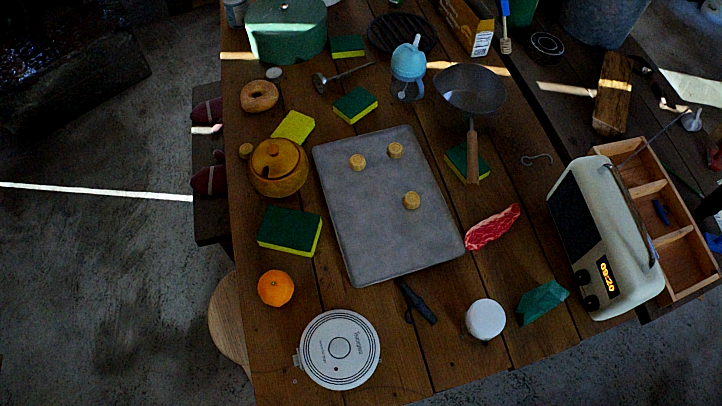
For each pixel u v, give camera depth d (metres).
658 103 0.991
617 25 0.984
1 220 1.485
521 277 0.698
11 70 1.485
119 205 1.559
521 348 0.635
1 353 1.212
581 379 1.298
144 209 1.557
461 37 0.978
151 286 1.400
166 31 2.128
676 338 1.368
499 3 0.649
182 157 1.691
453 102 0.885
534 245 0.730
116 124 1.774
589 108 0.956
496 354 0.630
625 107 0.912
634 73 1.046
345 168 0.790
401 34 0.983
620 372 1.307
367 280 0.681
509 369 0.640
